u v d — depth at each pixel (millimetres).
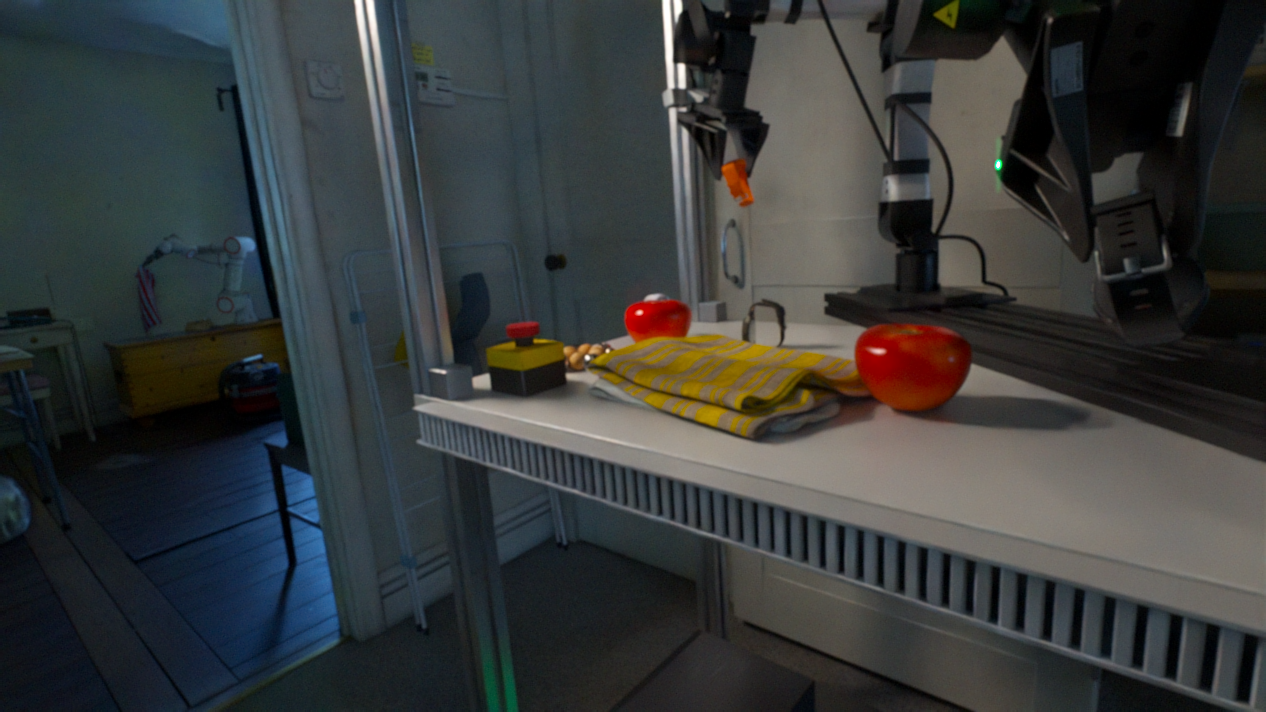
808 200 1317
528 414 661
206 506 2745
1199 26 306
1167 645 296
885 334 572
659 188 1688
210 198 4625
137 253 4318
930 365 534
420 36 1739
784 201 1352
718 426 556
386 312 1720
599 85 1749
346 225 1619
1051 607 328
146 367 4080
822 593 1482
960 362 538
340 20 1571
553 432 605
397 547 1797
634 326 899
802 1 891
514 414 665
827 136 1266
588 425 609
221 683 1602
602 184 1813
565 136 1868
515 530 2105
